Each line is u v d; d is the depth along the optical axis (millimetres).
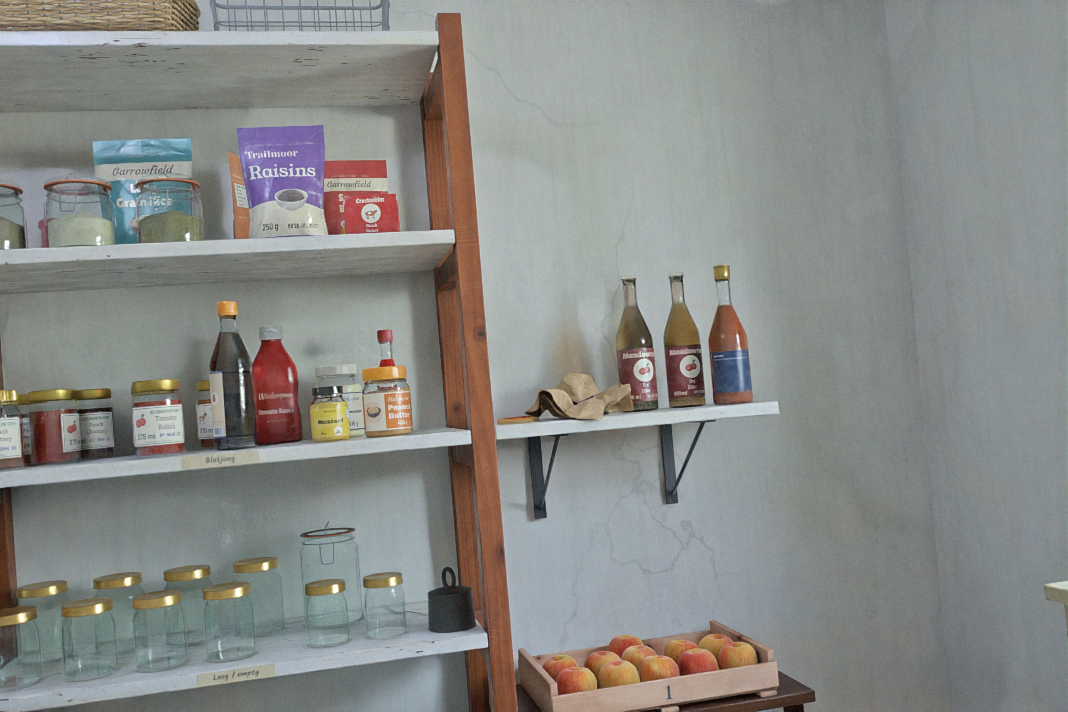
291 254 1501
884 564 2010
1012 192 1738
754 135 1992
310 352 1784
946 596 2015
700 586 1923
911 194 2028
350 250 1510
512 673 1509
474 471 1513
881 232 2044
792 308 1993
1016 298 1748
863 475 2009
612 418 1625
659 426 1920
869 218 2039
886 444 2024
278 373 1653
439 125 1805
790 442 1977
